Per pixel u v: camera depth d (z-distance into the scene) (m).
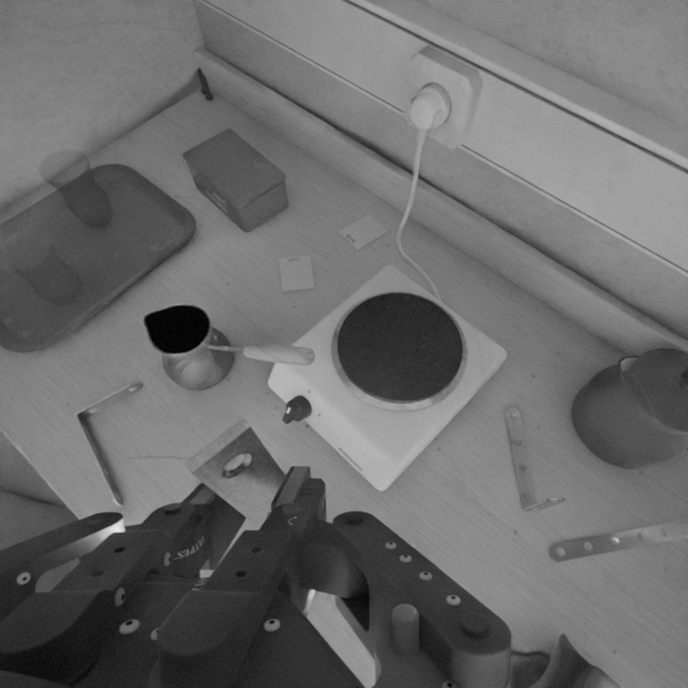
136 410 0.540
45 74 0.619
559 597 0.462
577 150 0.433
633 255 0.513
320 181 0.705
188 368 0.512
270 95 0.698
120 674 0.072
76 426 0.530
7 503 0.992
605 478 0.515
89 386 0.552
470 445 0.529
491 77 0.438
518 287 0.627
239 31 0.685
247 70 0.736
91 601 0.077
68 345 0.575
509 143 0.475
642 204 0.427
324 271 0.632
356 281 0.626
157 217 0.663
